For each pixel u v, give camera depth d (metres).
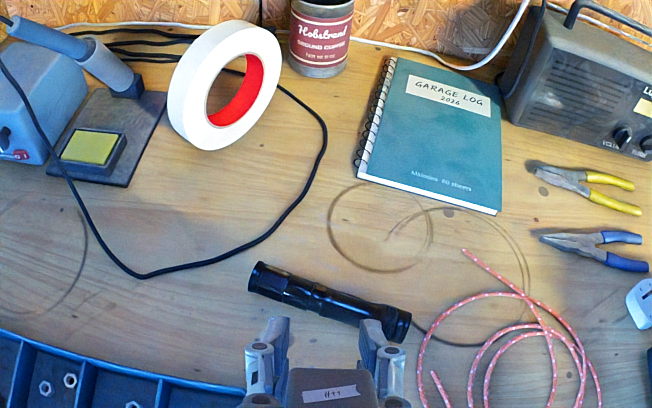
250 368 0.207
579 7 0.381
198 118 0.372
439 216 0.408
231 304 0.339
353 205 0.408
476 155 0.446
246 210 0.395
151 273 0.341
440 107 0.488
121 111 0.450
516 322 0.344
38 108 0.374
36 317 0.305
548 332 0.330
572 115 0.458
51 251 0.346
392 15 0.542
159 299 0.334
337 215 0.399
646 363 0.315
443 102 0.494
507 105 0.501
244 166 0.425
